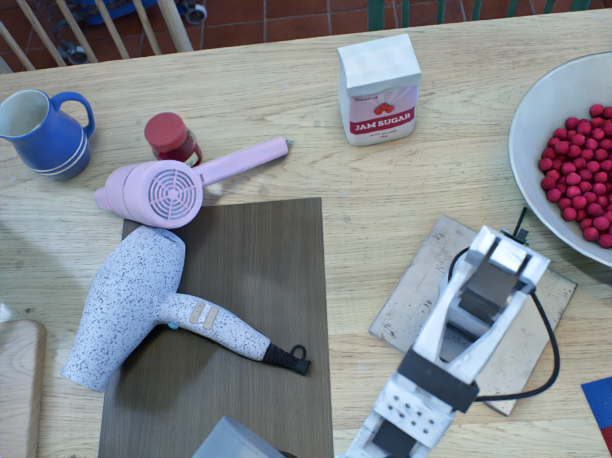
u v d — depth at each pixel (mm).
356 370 623
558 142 654
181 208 605
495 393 582
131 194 592
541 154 669
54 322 692
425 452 399
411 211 695
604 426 565
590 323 612
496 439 576
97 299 599
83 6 1707
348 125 698
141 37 1937
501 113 738
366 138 720
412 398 393
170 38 1912
